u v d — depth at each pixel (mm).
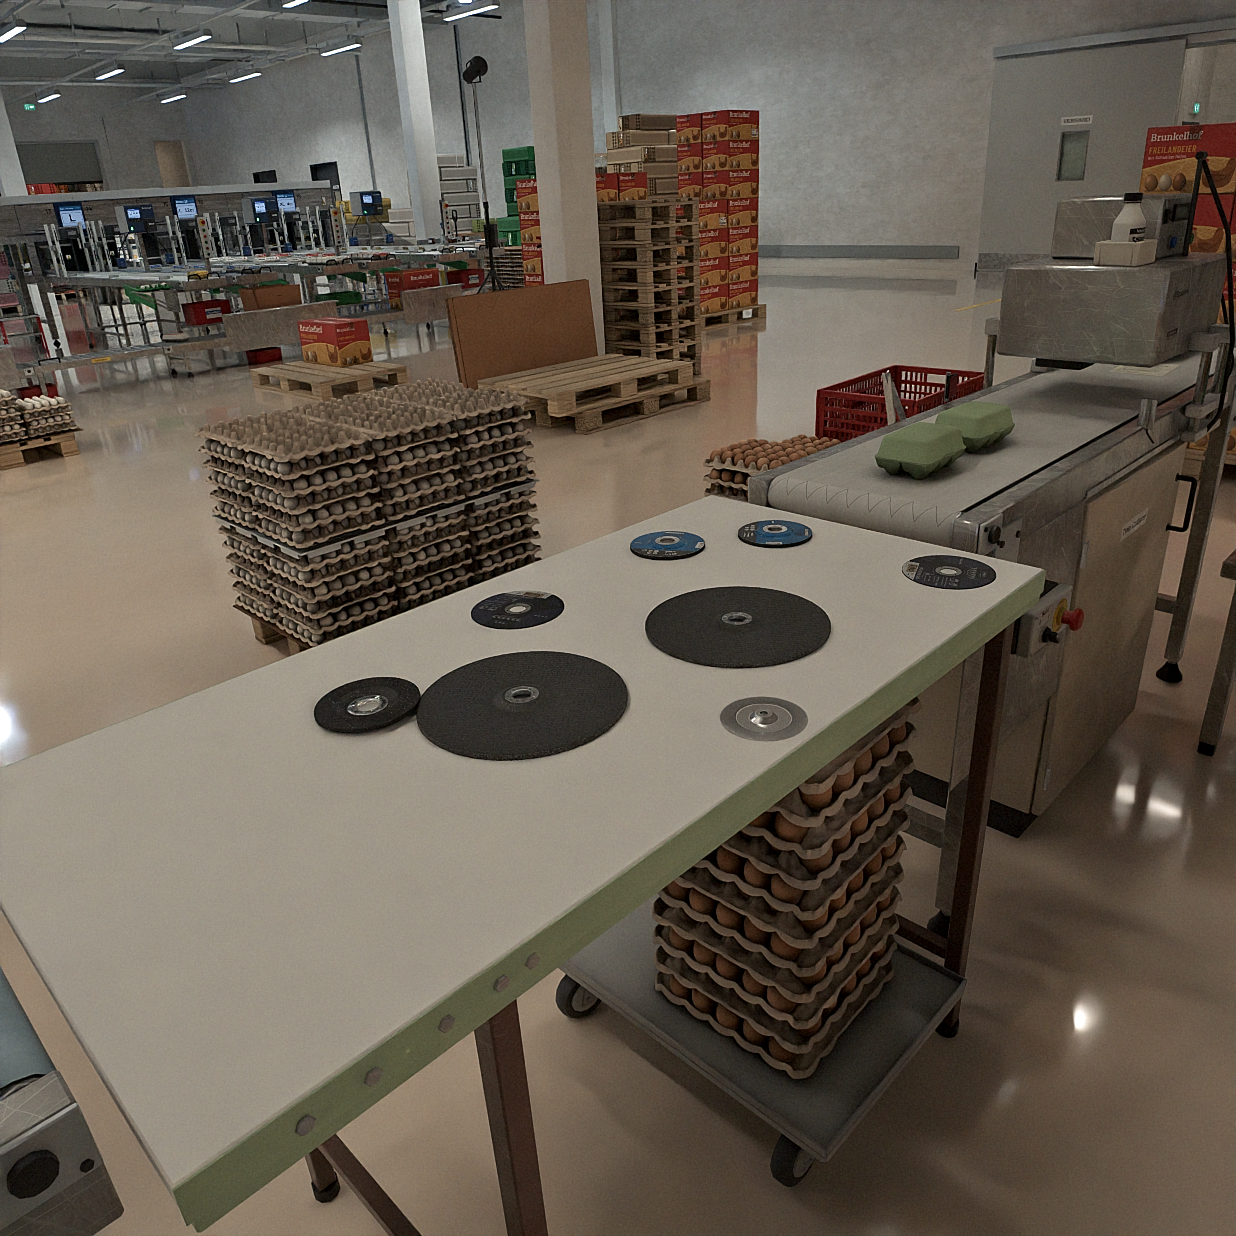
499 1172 813
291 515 2691
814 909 1247
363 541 2812
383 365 7810
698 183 9778
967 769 1623
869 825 1329
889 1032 1442
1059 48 12520
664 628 1169
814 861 1228
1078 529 1718
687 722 973
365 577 2840
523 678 1067
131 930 728
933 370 3699
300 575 2723
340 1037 624
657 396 6140
